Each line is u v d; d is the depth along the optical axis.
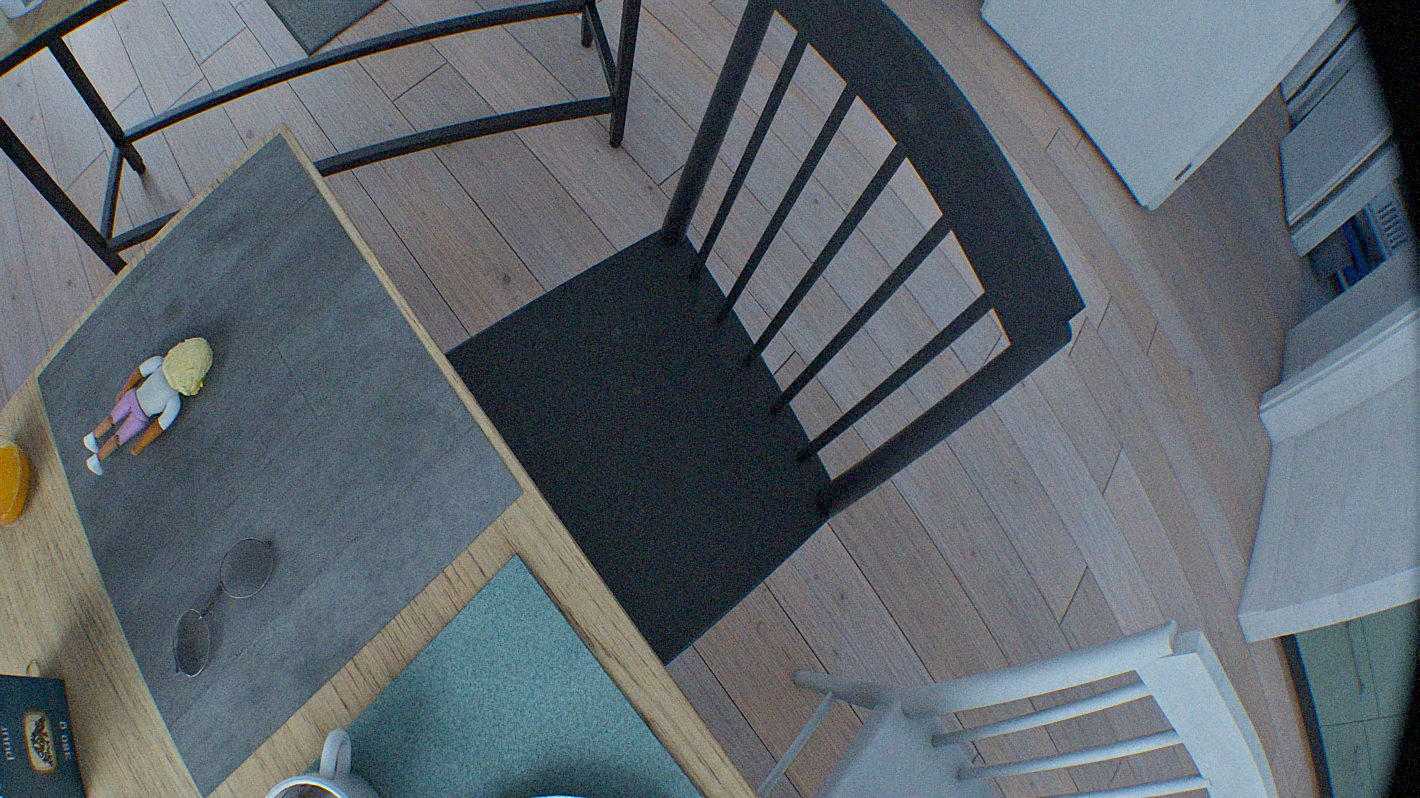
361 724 0.404
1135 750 0.393
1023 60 1.588
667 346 0.795
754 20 0.526
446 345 1.287
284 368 0.467
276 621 0.421
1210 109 1.028
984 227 0.411
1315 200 1.327
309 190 0.507
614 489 0.751
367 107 1.444
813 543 1.194
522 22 1.517
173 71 1.506
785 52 1.513
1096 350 1.319
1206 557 1.174
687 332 0.800
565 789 0.395
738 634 1.153
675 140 1.421
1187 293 1.393
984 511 1.210
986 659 1.131
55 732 0.371
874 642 1.146
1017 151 1.474
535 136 1.418
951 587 1.171
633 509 0.745
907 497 1.218
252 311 0.479
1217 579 1.156
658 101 1.451
